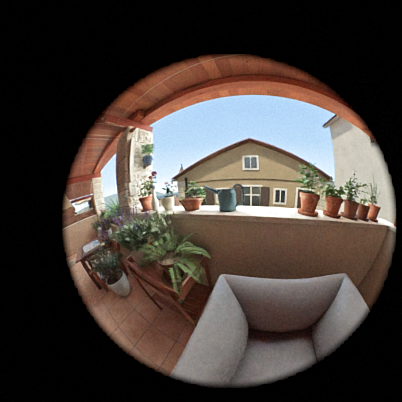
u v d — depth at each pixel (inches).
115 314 14.90
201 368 3.07
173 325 22.04
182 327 22.14
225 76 13.36
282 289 12.95
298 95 15.72
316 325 8.33
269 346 8.45
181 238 31.52
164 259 19.33
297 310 10.12
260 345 9.09
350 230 16.77
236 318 10.53
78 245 41.87
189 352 4.57
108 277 22.64
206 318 9.19
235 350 6.37
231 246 27.54
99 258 20.22
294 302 10.97
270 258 25.84
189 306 24.91
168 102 20.93
